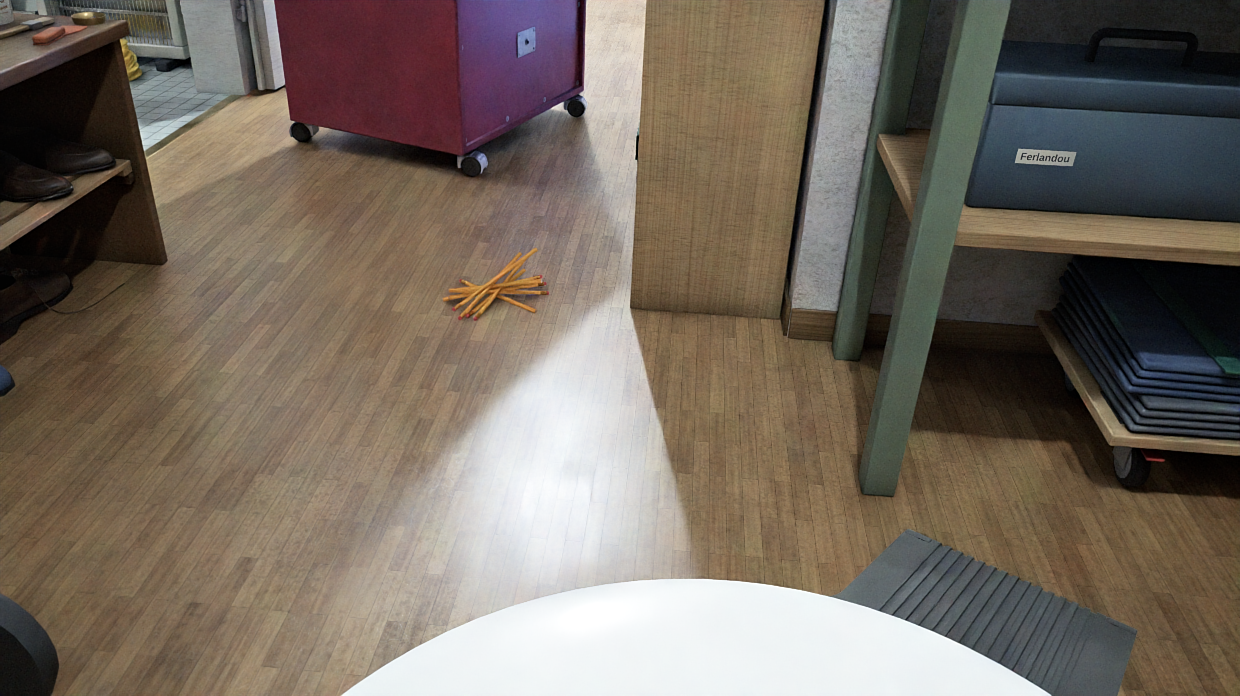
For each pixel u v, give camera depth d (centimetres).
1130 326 134.6
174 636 107.6
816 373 161.9
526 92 249.2
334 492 130.0
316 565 118.1
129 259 185.1
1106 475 141.0
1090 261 153.0
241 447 137.6
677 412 150.1
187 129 252.3
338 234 201.0
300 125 245.7
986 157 117.7
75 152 166.8
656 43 154.2
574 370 159.3
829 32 149.0
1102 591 120.3
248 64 281.0
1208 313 139.2
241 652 106.1
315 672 104.2
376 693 30.0
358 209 212.7
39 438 137.3
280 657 105.8
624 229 209.8
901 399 126.2
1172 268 152.1
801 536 126.6
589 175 237.1
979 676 31.4
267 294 177.2
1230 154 116.2
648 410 150.2
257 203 213.1
